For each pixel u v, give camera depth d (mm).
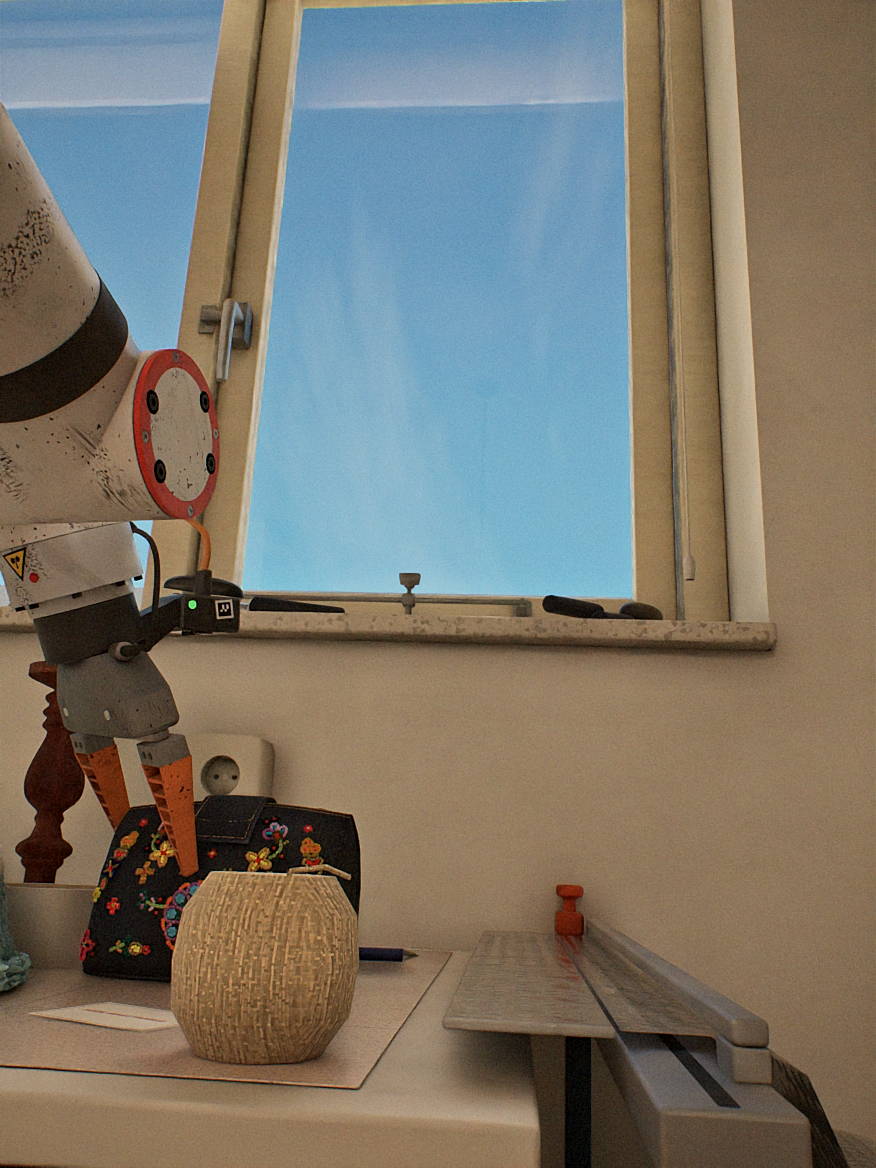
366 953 723
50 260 353
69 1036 387
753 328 1071
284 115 1462
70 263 364
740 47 1186
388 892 923
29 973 572
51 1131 298
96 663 546
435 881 923
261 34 1520
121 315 402
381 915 918
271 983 348
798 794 921
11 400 376
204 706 992
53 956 599
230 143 1416
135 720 530
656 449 1252
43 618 553
